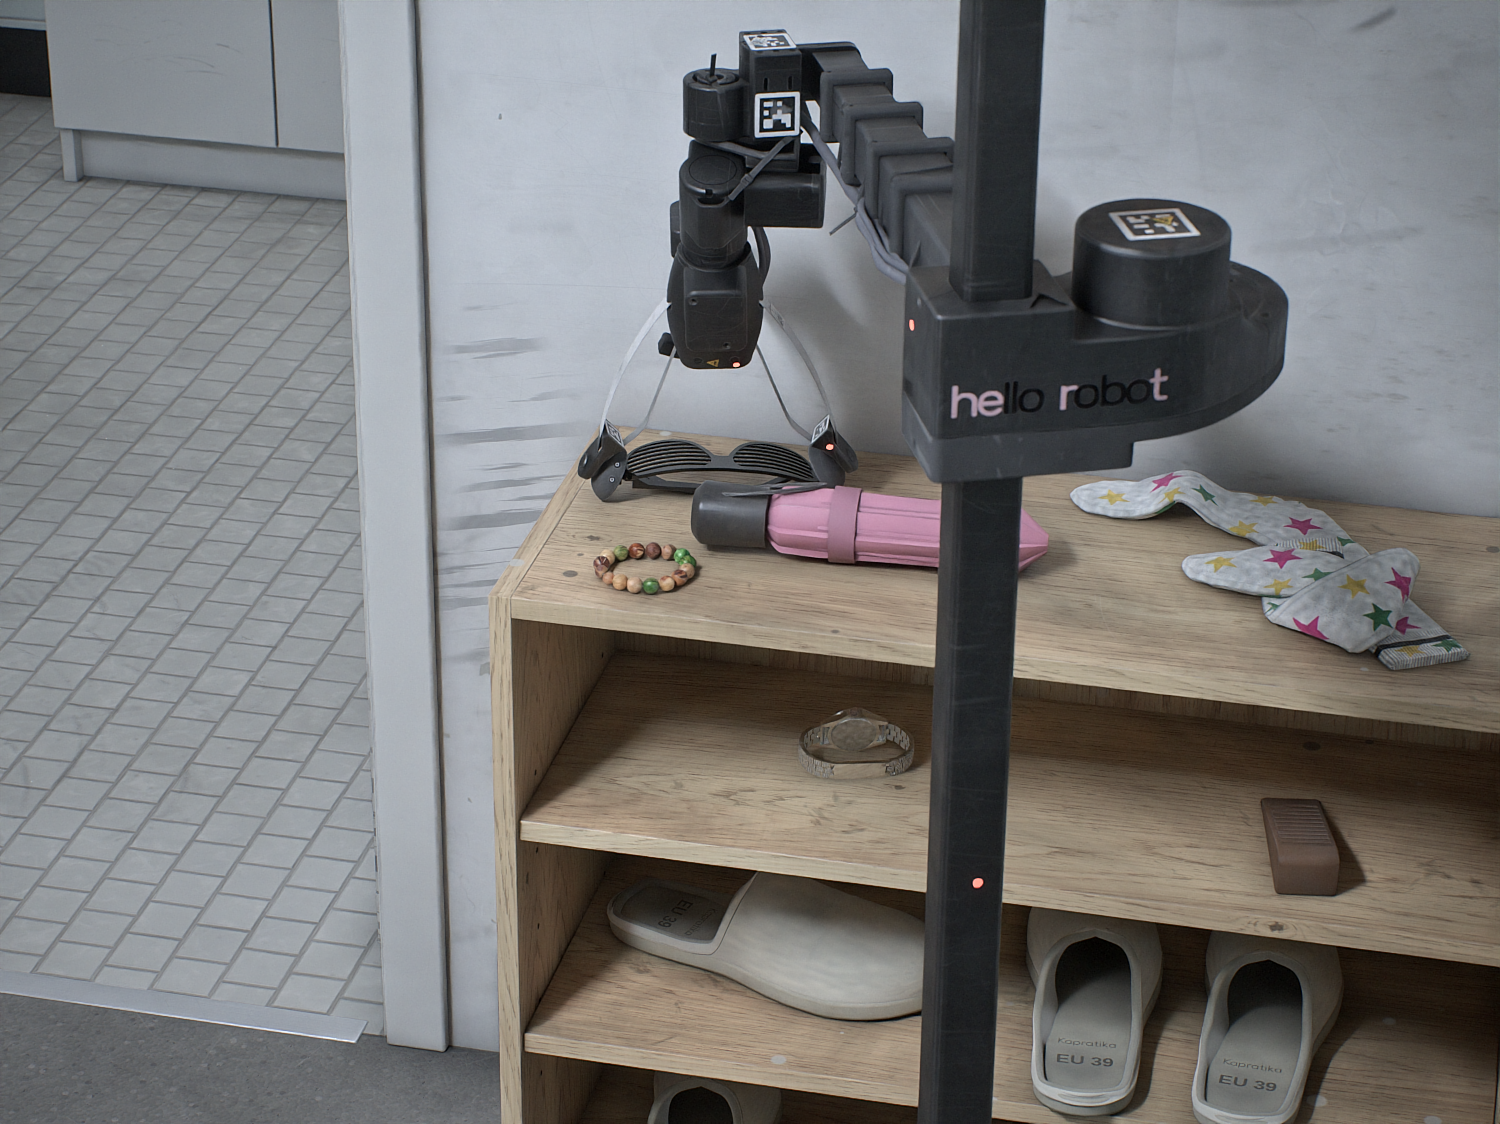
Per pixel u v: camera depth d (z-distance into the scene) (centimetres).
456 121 260.3
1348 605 236.3
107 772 336.7
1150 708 266.0
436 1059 295.1
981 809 202.4
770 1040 258.5
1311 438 255.9
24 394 414.3
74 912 314.8
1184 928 272.4
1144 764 258.9
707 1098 280.3
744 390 264.5
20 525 383.6
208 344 427.8
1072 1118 251.4
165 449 401.2
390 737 283.5
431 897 289.3
